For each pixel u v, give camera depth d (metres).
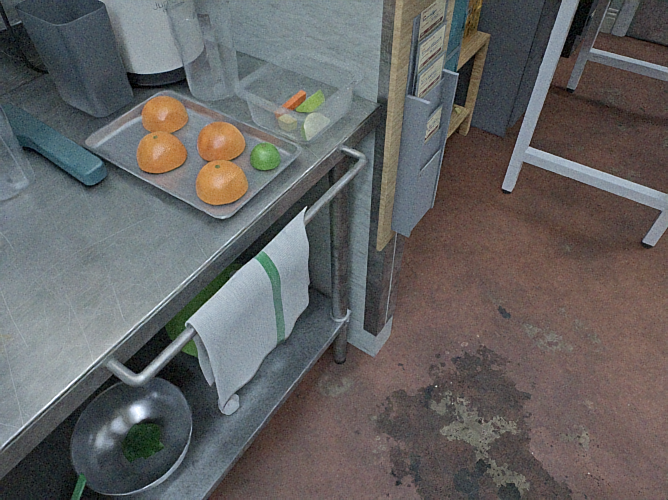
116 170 0.775
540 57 2.091
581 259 1.818
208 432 1.156
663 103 2.450
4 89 0.909
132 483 1.067
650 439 1.397
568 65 2.685
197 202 0.726
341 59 0.888
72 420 1.177
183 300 0.649
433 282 1.755
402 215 1.048
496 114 2.229
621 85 2.556
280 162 0.782
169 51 0.881
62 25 0.733
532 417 1.440
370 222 1.136
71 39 0.752
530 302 1.698
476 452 1.378
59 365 0.560
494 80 2.132
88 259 0.659
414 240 1.883
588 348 1.583
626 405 1.462
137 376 0.567
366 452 1.380
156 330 0.629
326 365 1.551
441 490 1.315
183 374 1.251
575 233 1.900
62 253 0.666
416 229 1.919
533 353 1.573
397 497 1.305
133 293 0.623
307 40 0.905
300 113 0.869
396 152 0.931
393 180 0.982
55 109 0.882
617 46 2.813
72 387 0.550
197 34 0.919
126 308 0.609
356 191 1.097
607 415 1.443
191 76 0.949
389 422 1.434
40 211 0.718
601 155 2.197
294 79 0.940
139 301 0.615
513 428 1.420
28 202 0.730
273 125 0.847
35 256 0.663
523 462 1.360
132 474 1.092
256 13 0.934
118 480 1.070
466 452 1.378
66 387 0.543
